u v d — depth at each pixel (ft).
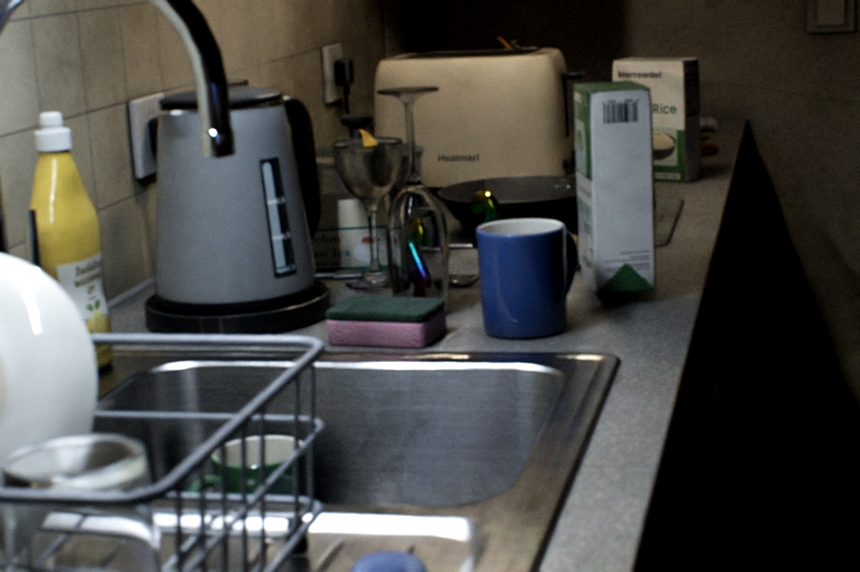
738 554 8.037
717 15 9.273
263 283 4.837
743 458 8.683
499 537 3.095
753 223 9.494
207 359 4.566
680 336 4.548
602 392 4.003
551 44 9.531
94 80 5.261
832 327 9.524
